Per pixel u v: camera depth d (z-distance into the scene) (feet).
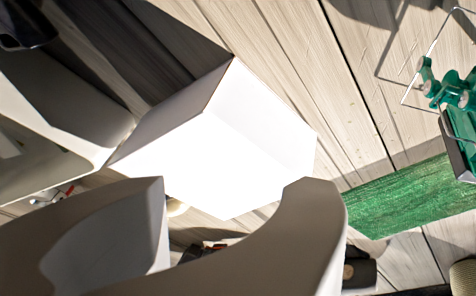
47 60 0.649
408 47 0.720
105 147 0.708
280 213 0.291
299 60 0.726
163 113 0.693
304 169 0.780
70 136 0.647
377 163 1.059
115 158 0.651
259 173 0.710
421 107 0.871
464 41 0.719
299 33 0.674
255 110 0.690
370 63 0.746
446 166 1.050
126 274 0.310
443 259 1.840
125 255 0.306
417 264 1.876
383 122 0.905
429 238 1.584
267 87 0.772
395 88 0.811
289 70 0.745
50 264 0.208
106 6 0.599
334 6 0.633
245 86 0.690
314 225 0.277
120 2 0.603
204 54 0.695
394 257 1.756
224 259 0.218
